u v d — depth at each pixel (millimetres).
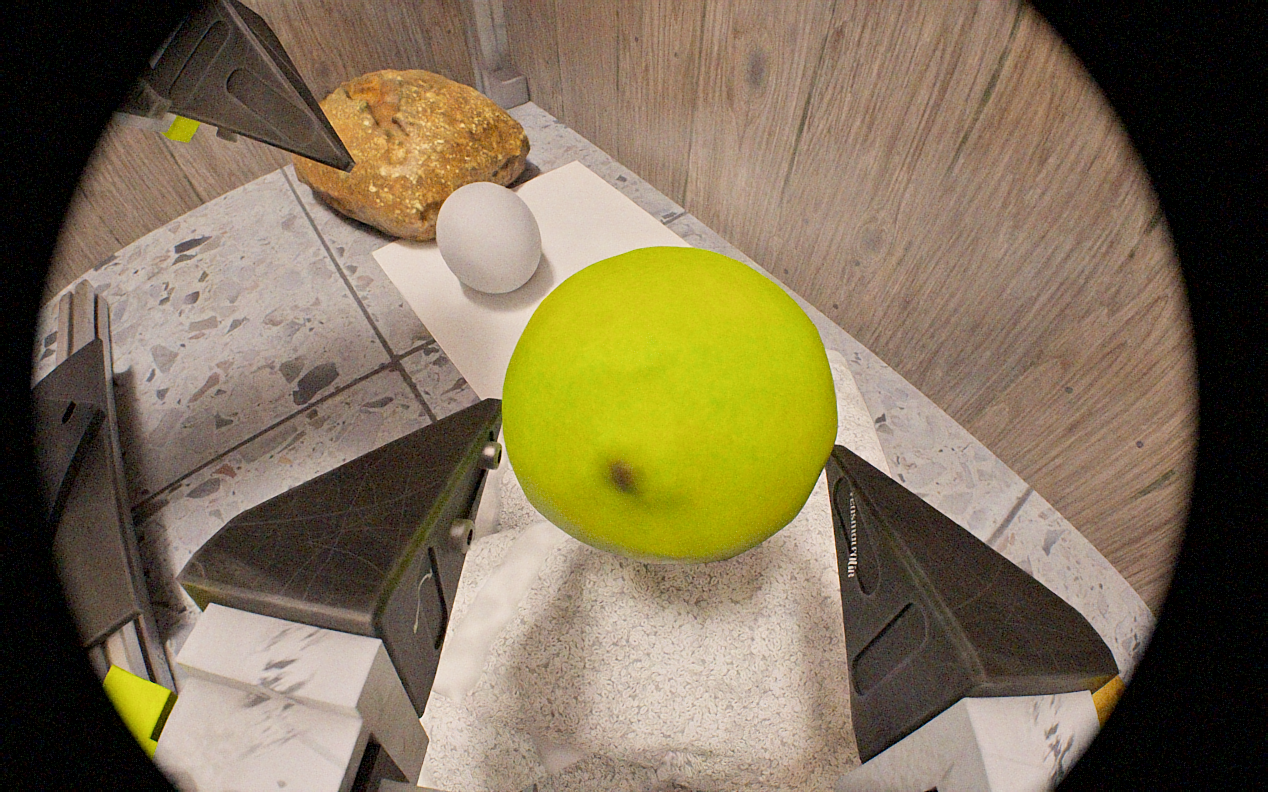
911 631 71
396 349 312
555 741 161
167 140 352
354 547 62
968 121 191
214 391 297
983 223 210
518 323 317
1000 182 194
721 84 288
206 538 246
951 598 67
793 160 278
